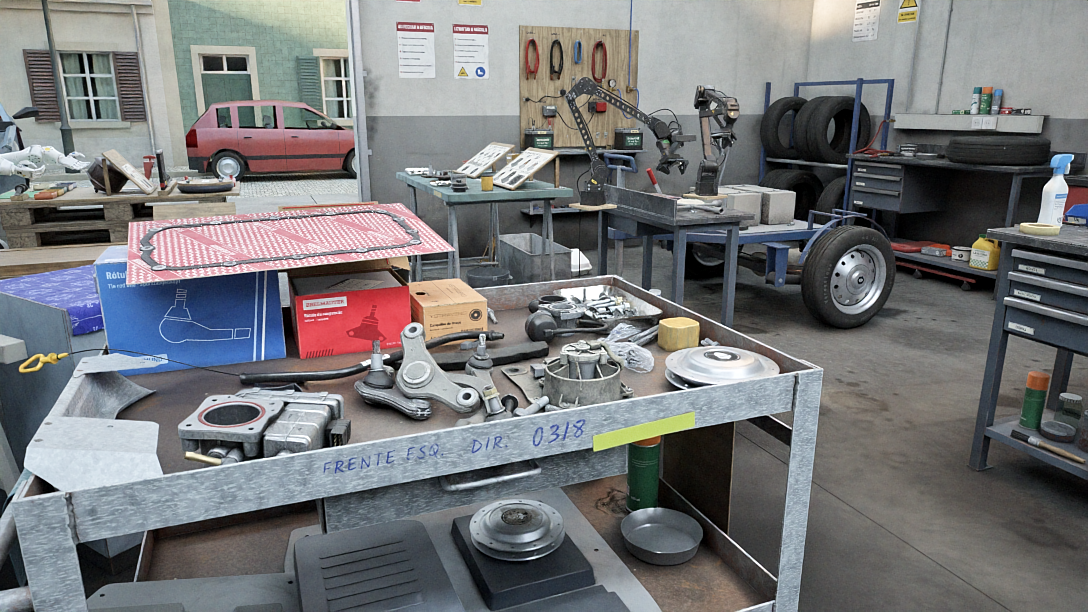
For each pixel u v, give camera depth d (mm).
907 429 3008
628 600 1203
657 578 1263
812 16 7117
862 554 2169
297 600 1194
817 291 4188
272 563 1304
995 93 5405
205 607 1139
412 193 4847
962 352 3949
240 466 766
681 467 1464
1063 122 5043
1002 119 5342
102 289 1108
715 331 1266
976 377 3585
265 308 1203
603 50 6314
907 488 2544
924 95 6045
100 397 1001
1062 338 2334
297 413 870
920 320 4538
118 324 1128
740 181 7274
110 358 1026
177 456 889
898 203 5677
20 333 2019
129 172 4632
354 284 1295
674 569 1288
